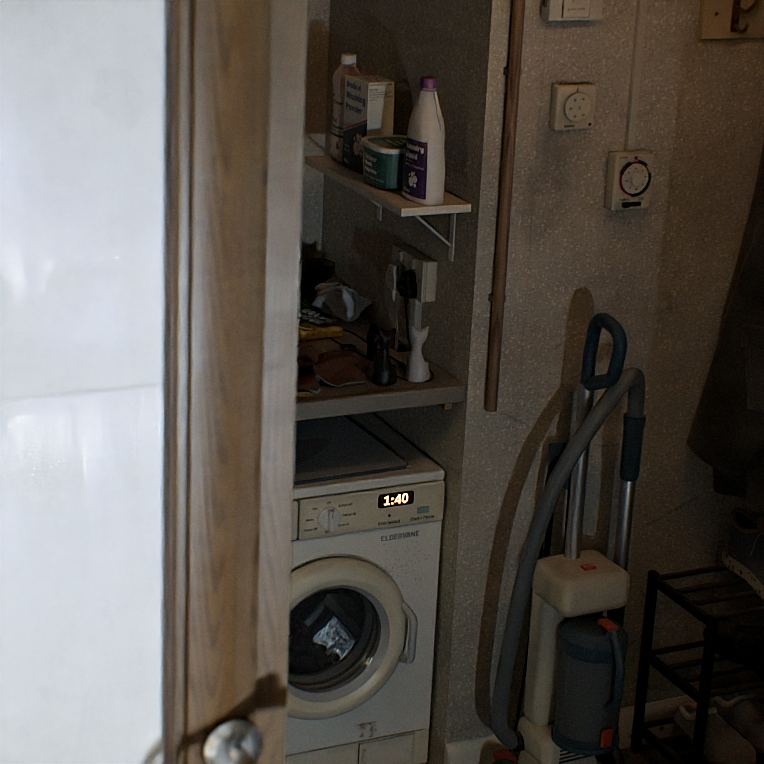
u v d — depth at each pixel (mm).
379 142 3551
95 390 1253
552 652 3636
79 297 1225
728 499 3927
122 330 1246
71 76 1174
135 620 1324
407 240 3731
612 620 3599
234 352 1271
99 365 1248
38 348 1225
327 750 3764
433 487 3655
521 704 3866
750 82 3599
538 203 3480
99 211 1212
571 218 3523
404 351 3791
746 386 3624
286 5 1221
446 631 3750
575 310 3597
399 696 3796
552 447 3617
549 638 3624
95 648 1318
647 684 3942
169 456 1283
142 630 1330
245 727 1363
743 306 3629
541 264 3528
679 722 3942
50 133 1180
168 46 1193
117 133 1200
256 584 1348
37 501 1261
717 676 3834
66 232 1207
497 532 3692
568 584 3517
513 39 3314
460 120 3461
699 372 3780
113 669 1330
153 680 1347
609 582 3550
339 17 3932
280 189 1262
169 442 1280
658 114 3531
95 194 1207
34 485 1256
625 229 3585
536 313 3560
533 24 3350
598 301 3613
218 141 1213
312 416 3424
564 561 3599
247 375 1285
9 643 1287
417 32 3592
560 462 3443
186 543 1306
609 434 3732
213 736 1356
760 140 3655
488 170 3410
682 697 4052
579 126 3430
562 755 3663
